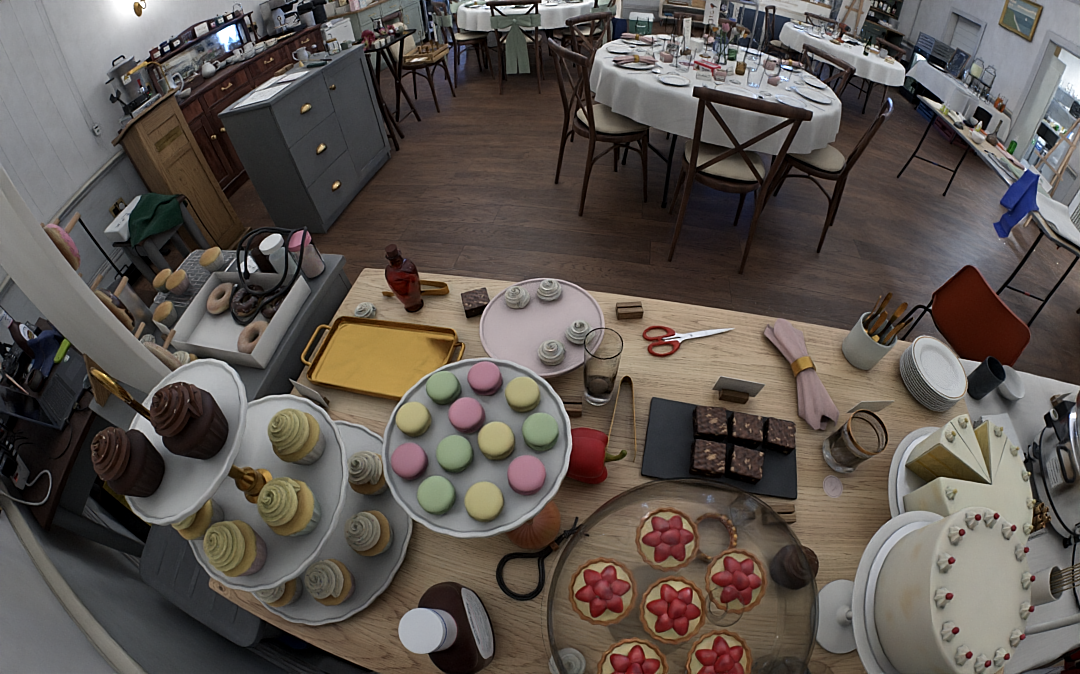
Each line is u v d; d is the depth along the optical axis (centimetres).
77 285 29.3
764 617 47.4
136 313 67.0
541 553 53.2
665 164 259.1
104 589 52.3
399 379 70.9
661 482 60.1
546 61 408.1
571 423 66.3
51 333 81.7
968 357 108.9
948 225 237.4
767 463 60.2
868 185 259.9
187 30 190.0
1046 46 177.0
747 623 47.2
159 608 66.8
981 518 27.1
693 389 69.6
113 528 99.2
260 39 270.6
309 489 39.1
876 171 276.2
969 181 295.2
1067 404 50.4
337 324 77.8
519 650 46.4
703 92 129.2
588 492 59.5
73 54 103.2
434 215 227.0
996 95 293.3
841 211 234.7
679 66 181.3
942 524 28.6
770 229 218.8
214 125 224.6
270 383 67.3
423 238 214.6
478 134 289.9
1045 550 45.2
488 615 47.2
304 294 76.2
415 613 29.7
